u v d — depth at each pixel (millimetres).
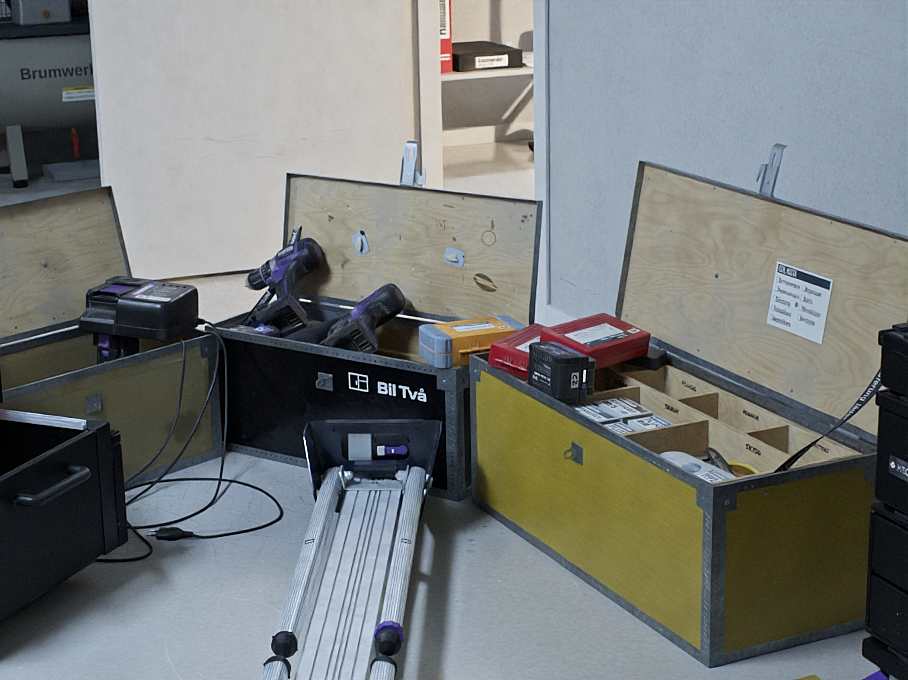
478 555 3171
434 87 5275
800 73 3420
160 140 4966
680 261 3295
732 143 3667
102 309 3595
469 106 7056
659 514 2807
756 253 3097
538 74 4398
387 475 3338
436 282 3661
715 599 2712
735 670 2729
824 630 2820
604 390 3300
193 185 5030
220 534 3274
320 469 3312
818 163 3404
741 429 3097
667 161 3913
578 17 4200
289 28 5021
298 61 5053
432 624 2905
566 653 2795
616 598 2964
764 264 3077
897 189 3197
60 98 6401
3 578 2826
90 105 6463
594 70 4161
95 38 4835
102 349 3626
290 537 3267
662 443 2975
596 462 2963
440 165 5343
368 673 2592
